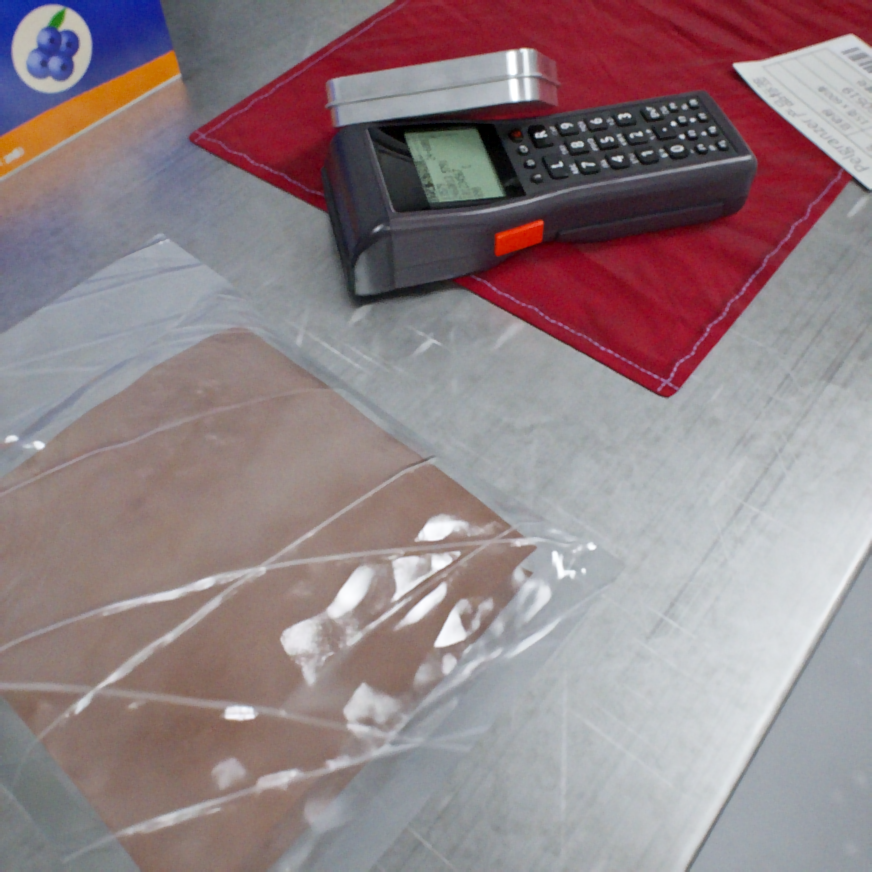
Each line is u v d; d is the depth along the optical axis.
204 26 0.468
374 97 0.346
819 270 0.351
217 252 0.363
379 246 0.321
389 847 0.228
